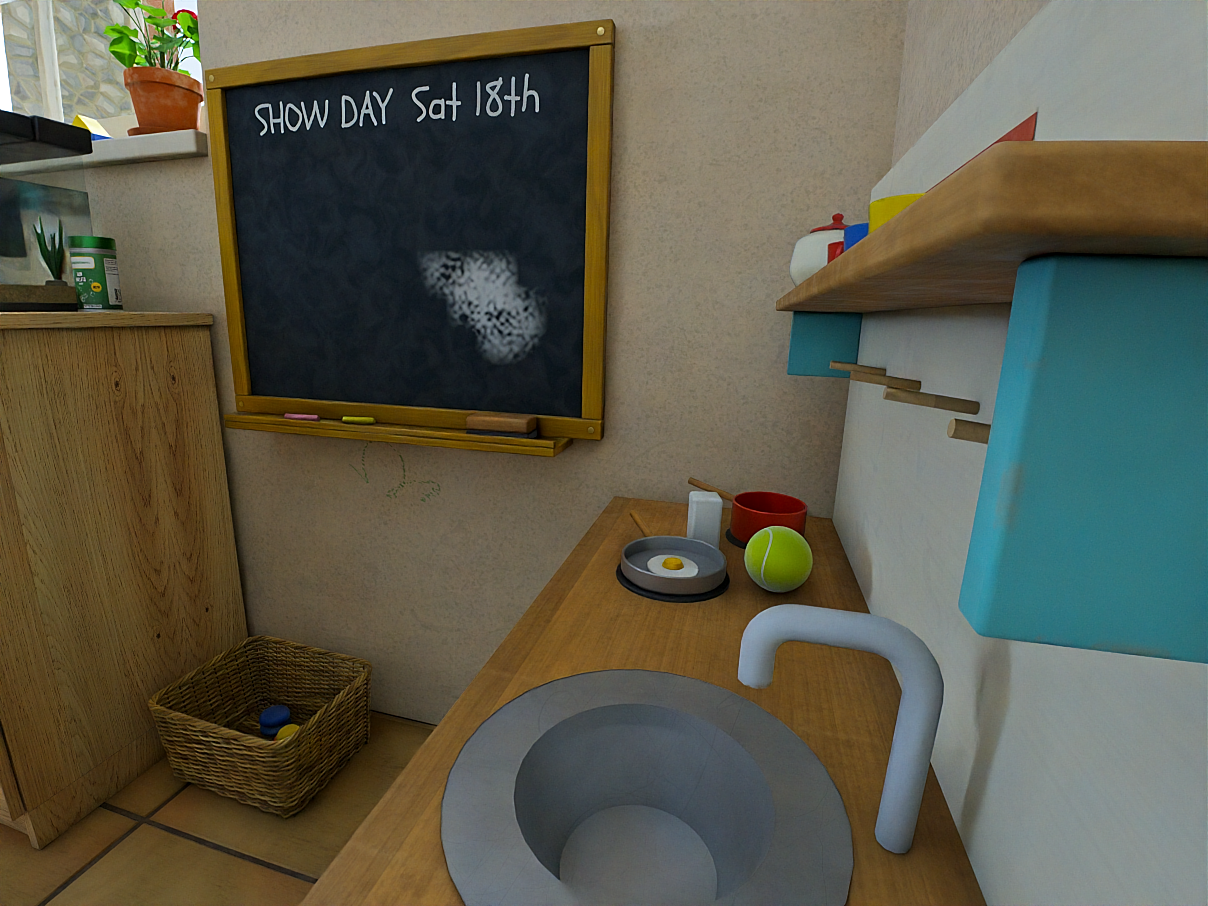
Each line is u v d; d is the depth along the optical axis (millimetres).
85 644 850
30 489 765
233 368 1024
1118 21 212
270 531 1113
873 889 267
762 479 847
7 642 748
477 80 816
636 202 809
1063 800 211
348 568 1082
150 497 938
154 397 931
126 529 902
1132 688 181
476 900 257
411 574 1047
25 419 752
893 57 693
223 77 907
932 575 380
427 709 1107
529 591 990
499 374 904
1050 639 117
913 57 640
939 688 264
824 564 641
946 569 356
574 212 821
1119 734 185
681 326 830
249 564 1147
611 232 827
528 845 299
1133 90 202
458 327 905
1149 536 108
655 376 855
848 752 357
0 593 737
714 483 867
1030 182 83
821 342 706
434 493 997
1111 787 185
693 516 648
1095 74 227
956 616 333
